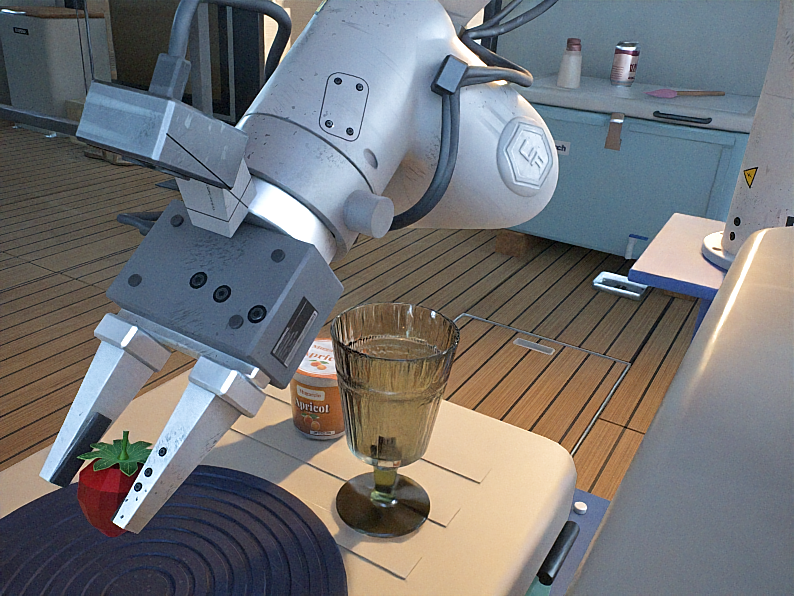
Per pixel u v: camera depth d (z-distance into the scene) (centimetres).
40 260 184.5
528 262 207.0
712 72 209.1
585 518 107.1
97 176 255.6
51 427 121.2
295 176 30.6
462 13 46.1
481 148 36.1
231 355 29.7
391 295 178.7
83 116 26.0
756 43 201.4
